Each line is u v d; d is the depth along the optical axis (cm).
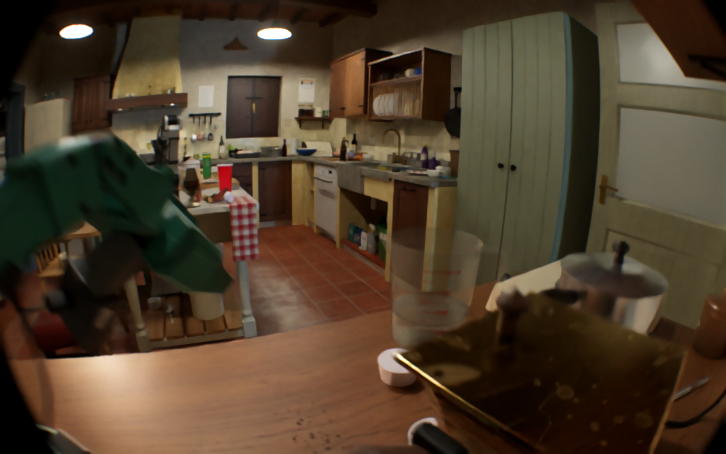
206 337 166.0
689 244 120.0
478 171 215.2
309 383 37.8
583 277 22.0
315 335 48.3
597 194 169.0
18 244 7.2
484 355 10.8
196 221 23.1
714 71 25.1
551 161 167.8
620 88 144.6
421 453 5.8
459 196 232.8
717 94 94.0
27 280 211.3
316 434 29.8
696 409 25.2
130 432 24.2
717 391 26.4
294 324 220.0
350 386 37.8
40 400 22.1
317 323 223.5
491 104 198.1
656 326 46.8
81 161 10.0
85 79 294.7
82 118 306.9
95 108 314.6
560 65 151.7
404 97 302.7
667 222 131.2
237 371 38.3
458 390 9.1
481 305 59.0
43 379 6.0
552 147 165.9
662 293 18.8
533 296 15.3
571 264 24.3
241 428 29.1
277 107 482.8
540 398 8.5
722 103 92.6
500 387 9.2
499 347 11.3
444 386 9.3
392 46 356.0
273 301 249.4
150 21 315.6
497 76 190.1
